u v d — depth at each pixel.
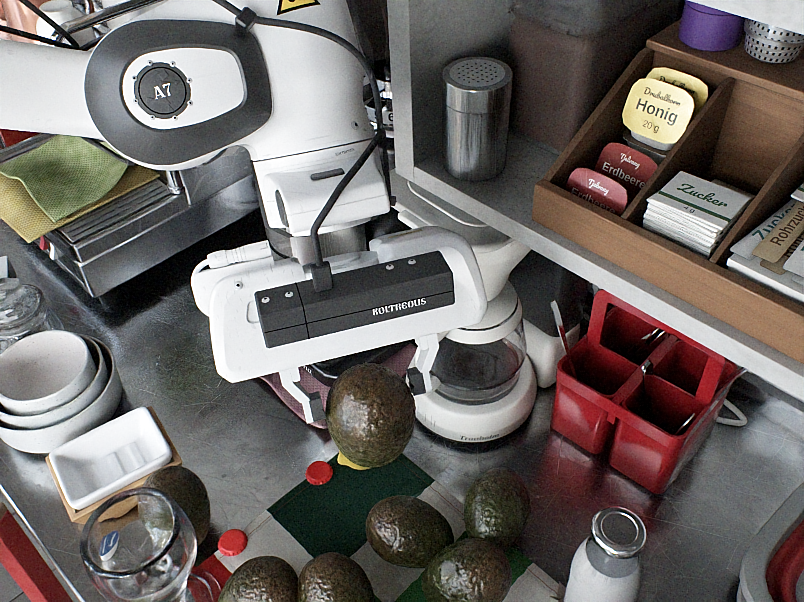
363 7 1.105
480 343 0.832
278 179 0.502
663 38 0.626
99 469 0.890
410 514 0.777
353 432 0.568
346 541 0.839
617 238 0.576
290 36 0.491
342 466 0.907
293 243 0.843
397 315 0.501
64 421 0.894
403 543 0.767
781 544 0.786
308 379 1.000
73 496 0.839
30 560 1.038
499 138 0.651
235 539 0.837
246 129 0.493
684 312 0.554
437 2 0.617
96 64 0.472
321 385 0.992
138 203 1.091
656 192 0.591
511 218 0.637
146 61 0.465
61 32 0.586
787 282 0.515
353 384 0.571
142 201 1.094
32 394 0.950
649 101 0.605
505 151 0.671
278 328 0.482
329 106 0.508
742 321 0.533
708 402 0.821
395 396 0.571
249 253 0.548
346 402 0.568
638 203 0.576
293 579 0.739
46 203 1.072
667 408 0.870
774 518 0.789
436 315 0.570
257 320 0.548
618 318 0.936
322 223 0.474
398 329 0.567
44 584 1.076
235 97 0.479
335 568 0.730
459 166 0.667
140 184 1.114
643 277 0.577
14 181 1.126
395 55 0.636
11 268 1.150
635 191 0.623
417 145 0.685
